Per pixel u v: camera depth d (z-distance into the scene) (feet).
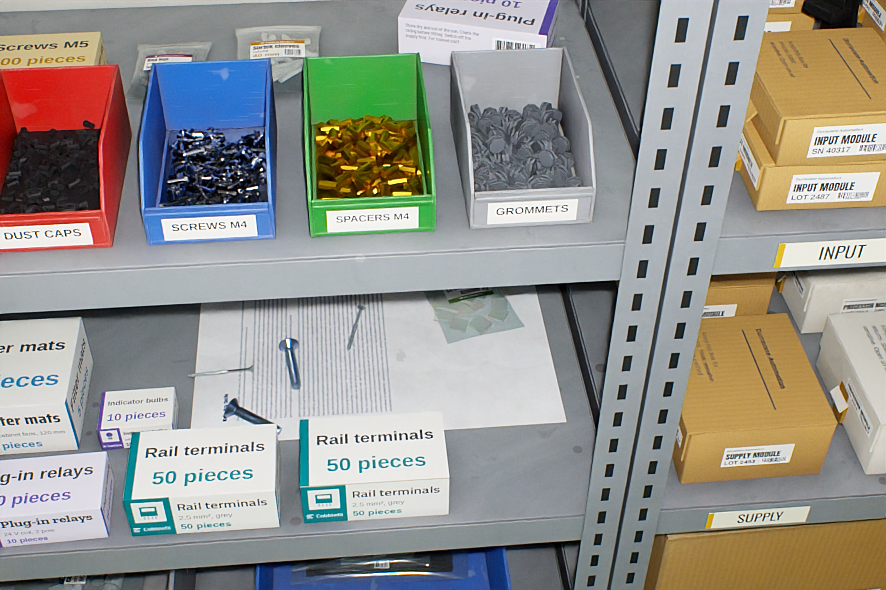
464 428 4.349
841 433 4.353
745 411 4.063
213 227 3.196
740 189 3.438
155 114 3.408
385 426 4.091
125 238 3.239
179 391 4.472
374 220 3.232
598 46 4.106
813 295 4.608
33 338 4.324
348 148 3.486
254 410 4.403
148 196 3.207
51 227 3.145
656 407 3.708
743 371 4.206
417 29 3.864
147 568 4.024
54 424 4.153
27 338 4.323
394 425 4.095
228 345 4.657
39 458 4.018
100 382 4.502
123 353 4.619
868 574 4.731
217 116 3.586
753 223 3.321
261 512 3.947
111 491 4.077
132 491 3.868
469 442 4.300
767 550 4.523
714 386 4.150
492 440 4.308
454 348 4.660
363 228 3.247
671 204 3.166
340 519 4.025
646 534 4.152
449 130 3.647
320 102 3.588
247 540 3.976
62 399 4.101
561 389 4.502
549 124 3.541
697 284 3.371
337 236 3.256
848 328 4.378
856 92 3.233
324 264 3.202
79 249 3.202
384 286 3.275
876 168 3.290
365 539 4.032
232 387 4.489
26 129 3.516
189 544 3.961
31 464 3.998
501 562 4.764
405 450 4.011
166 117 3.572
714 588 4.657
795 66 3.330
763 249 3.317
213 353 4.623
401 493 3.961
